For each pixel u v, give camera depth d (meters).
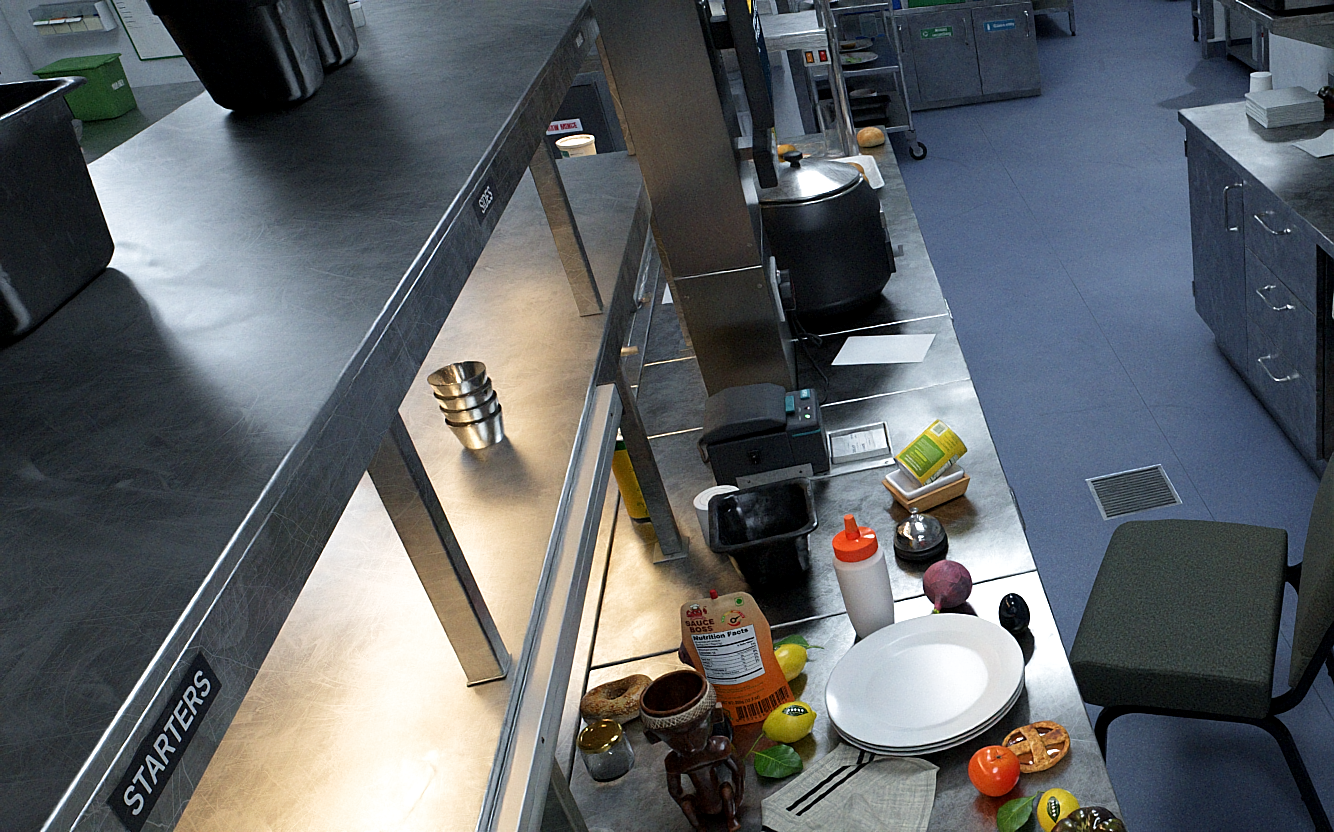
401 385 0.960
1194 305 4.964
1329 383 3.435
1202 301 4.427
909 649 1.729
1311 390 3.483
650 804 1.528
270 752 1.013
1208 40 8.447
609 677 1.742
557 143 3.706
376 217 1.151
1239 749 2.815
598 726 1.566
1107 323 4.853
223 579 0.661
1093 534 3.591
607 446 1.491
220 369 0.874
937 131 7.313
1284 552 2.670
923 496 2.050
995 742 1.594
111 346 0.918
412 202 1.185
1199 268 4.377
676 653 1.781
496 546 1.262
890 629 1.746
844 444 2.268
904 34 7.425
